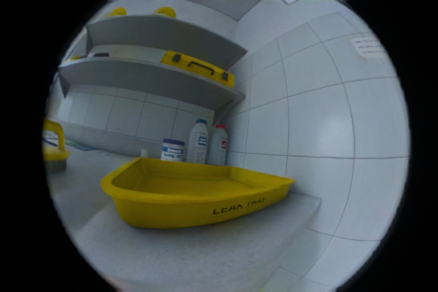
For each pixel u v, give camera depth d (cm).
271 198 15.9
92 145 28.5
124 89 39.9
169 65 30.7
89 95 25.2
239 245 7.3
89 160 14.1
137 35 30.2
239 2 55.9
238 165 49.8
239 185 28.6
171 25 31.4
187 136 60.8
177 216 8.0
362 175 10.6
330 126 19.9
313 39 20.3
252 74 50.9
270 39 40.3
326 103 20.8
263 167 37.6
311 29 19.2
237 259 5.4
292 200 18.9
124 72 26.9
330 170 18.5
